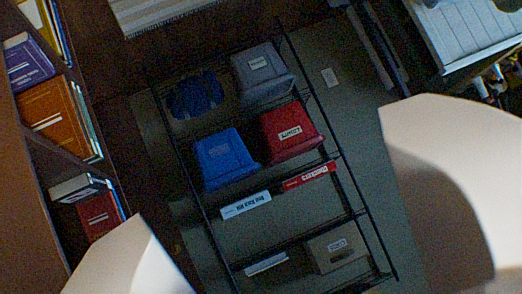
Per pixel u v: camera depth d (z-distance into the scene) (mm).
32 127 1204
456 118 80
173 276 91
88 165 1047
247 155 2437
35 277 603
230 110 2771
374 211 2704
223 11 2233
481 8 1723
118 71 2358
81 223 1301
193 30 2295
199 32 2347
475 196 56
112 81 2441
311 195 2702
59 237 1288
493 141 65
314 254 2346
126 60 2280
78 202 1172
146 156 2565
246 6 2285
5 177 628
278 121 2486
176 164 2692
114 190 1310
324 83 2837
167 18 2047
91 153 1230
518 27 1721
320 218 2679
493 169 59
